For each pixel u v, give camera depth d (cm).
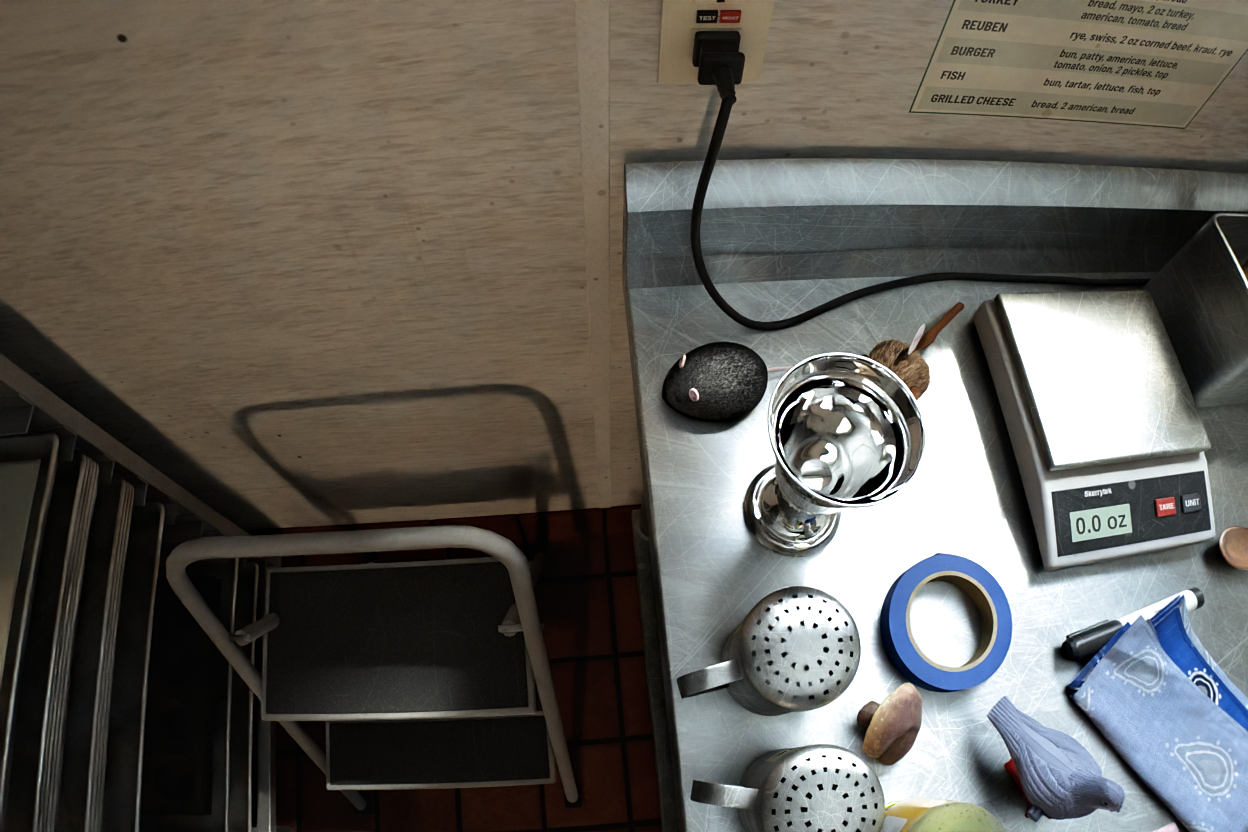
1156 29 45.7
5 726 57.9
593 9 43.5
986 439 56.7
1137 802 45.0
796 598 41.7
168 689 97.4
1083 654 48.1
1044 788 41.2
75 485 73.7
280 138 49.8
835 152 57.5
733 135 55.2
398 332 75.4
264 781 108.0
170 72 42.8
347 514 124.5
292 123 48.8
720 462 55.5
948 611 51.0
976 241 61.2
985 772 46.2
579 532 141.6
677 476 55.0
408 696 87.6
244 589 116.9
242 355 75.6
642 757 128.1
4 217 51.2
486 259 66.3
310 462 103.1
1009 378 55.4
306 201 56.3
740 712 48.0
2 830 53.5
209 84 44.3
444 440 100.5
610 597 140.4
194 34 40.6
